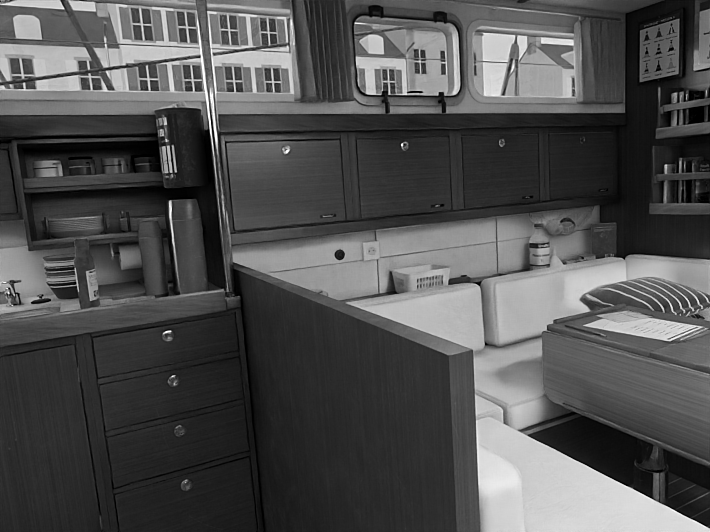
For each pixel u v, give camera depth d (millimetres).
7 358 1466
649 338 1616
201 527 1755
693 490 2085
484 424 1687
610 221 3017
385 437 965
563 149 2735
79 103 1728
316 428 1276
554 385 1807
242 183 2025
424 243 2554
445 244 2609
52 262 1839
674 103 2451
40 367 1504
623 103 2842
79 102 1728
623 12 2760
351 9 2098
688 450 1418
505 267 2792
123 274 2130
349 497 1150
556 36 2647
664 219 2738
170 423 1678
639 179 2831
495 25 2416
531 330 2480
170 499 1701
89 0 1761
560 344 1761
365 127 2174
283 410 1492
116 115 1770
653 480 1737
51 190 1768
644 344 1565
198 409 1715
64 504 1566
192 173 1746
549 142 2689
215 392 1732
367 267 2430
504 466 868
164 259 1799
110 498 1621
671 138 2654
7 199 1771
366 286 2437
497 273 2768
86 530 1600
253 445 1808
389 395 932
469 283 2365
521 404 1847
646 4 2649
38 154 1968
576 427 1974
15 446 1496
